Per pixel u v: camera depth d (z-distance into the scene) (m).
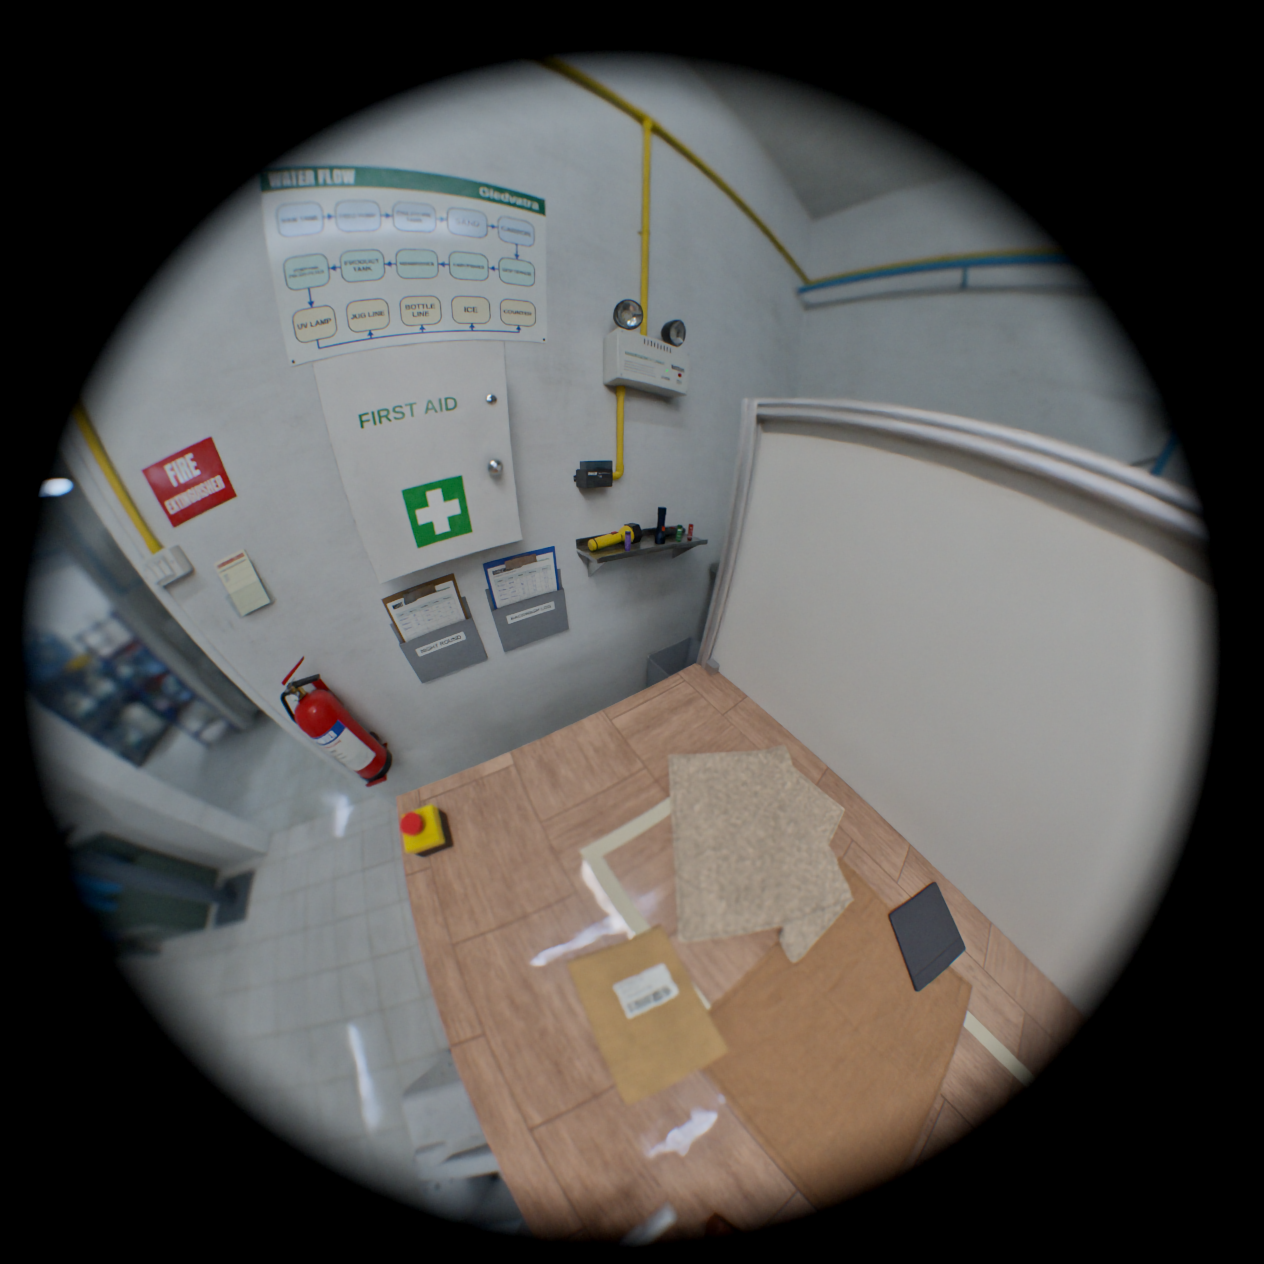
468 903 0.251
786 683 0.489
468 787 0.409
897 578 0.245
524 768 0.454
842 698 0.378
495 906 0.256
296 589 0.368
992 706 0.150
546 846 0.343
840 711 0.387
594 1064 0.097
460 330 0.279
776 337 0.592
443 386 0.280
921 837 0.240
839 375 0.621
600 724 0.543
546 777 0.443
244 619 0.289
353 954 0.368
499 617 0.780
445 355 0.244
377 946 0.431
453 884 0.269
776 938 0.210
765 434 0.324
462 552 0.500
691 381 0.619
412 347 0.205
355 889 0.574
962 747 0.189
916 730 0.257
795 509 0.348
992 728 0.150
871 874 0.244
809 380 0.743
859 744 0.358
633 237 0.234
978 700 0.168
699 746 0.499
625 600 1.069
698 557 1.163
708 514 1.039
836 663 0.376
